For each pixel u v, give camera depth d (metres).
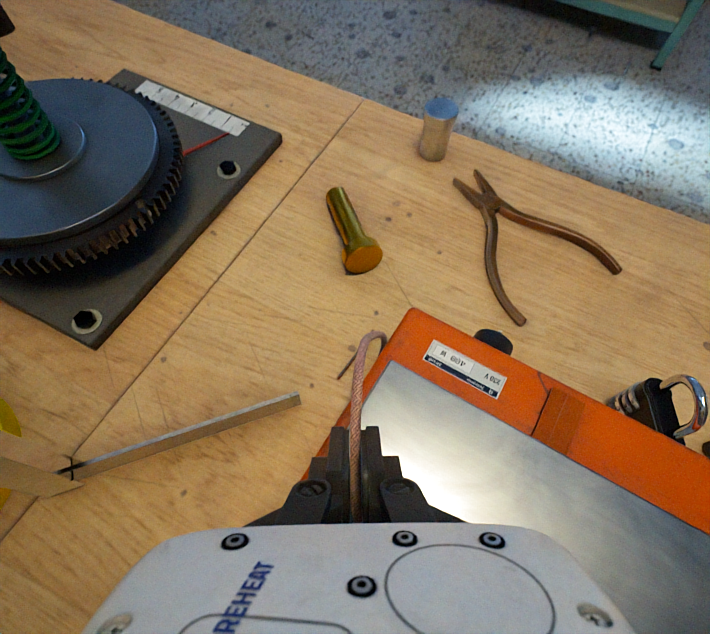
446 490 0.235
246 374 0.359
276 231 0.425
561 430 0.266
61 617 0.283
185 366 0.360
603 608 0.084
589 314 0.395
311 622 0.077
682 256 0.428
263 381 0.357
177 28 0.563
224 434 0.337
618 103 1.921
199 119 0.473
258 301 0.390
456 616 0.079
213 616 0.080
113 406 0.346
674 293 0.408
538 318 0.392
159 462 0.326
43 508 0.310
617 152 1.786
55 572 0.294
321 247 0.419
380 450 0.160
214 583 0.089
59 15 0.565
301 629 0.076
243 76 0.527
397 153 0.478
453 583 0.087
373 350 0.372
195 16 2.104
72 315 0.364
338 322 0.383
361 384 0.189
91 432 0.336
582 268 0.418
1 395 0.345
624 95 1.946
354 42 2.058
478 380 0.283
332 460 0.153
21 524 0.306
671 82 1.994
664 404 0.302
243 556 0.097
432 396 0.258
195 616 0.080
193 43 0.551
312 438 0.338
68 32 0.551
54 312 0.365
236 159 0.450
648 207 0.454
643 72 2.021
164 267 0.393
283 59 1.985
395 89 1.918
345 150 0.478
